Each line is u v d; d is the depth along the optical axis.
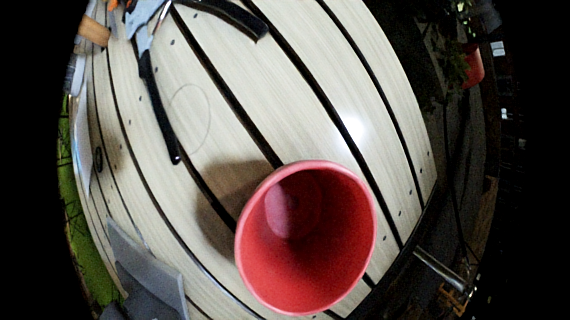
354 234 0.129
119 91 0.130
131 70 0.134
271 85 0.178
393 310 1.343
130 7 0.094
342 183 0.122
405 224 0.233
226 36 0.163
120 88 0.130
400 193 0.223
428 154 0.233
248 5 0.173
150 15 0.119
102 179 0.128
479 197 2.112
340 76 0.190
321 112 0.190
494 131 1.531
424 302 1.615
